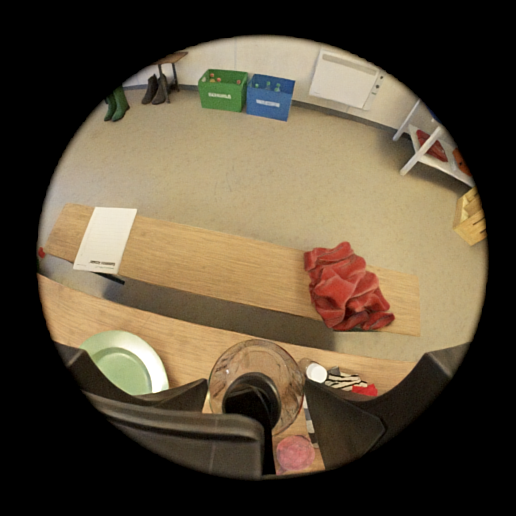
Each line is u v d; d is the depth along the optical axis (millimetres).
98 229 763
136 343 377
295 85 1701
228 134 1662
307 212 1438
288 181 1524
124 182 1408
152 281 717
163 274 729
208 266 755
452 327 1218
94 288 1122
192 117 1719
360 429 59
